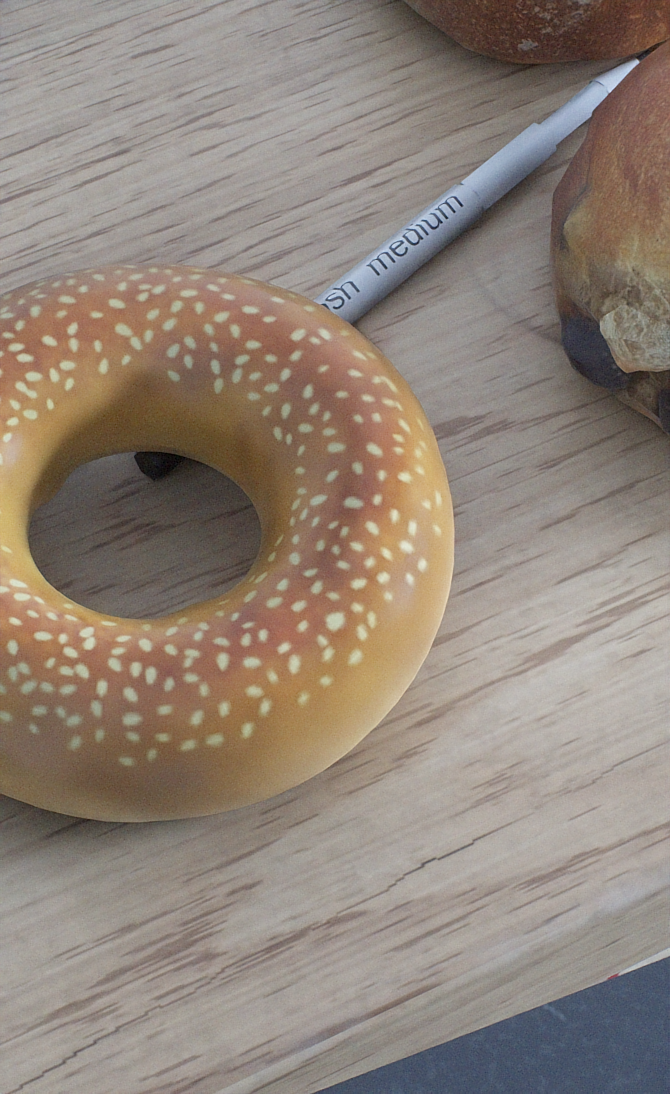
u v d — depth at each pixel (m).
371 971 0.464
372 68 0.596
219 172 0.577
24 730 0.460
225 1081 0.453
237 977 0.463
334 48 0.600
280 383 0.492
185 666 0.461
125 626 0.468
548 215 0.570
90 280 0.502
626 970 0.753
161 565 0.515
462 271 0.560
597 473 0.529
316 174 0.577
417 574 0.477
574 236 0.521
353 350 0.496
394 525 0.477
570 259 0.524
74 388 0.493
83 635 0.465
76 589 0.512
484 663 0.502
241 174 0.576
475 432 0.535
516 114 0.588
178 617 0.470
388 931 0.469
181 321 0.497
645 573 0.515
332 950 0.467
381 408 0.488
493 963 0.467
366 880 0.475
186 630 0.467
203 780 0.462
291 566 0.473
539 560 0.516
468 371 0.544
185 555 0.517
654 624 0.508
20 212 0.570
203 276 0.504
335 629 0.466
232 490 0.526
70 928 0.469
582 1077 0.258
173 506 0.524
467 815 0.483
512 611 0.509
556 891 0.474
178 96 0.590
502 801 0.485
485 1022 0.479
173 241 0.565
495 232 0.567
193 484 0.527
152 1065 0.454
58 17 0.605
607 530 0.521
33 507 0.495
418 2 0.589
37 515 0.522
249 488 0.498
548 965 0.476
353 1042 0.461
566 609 0.510
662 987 0.264
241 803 0.471
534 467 0.530
